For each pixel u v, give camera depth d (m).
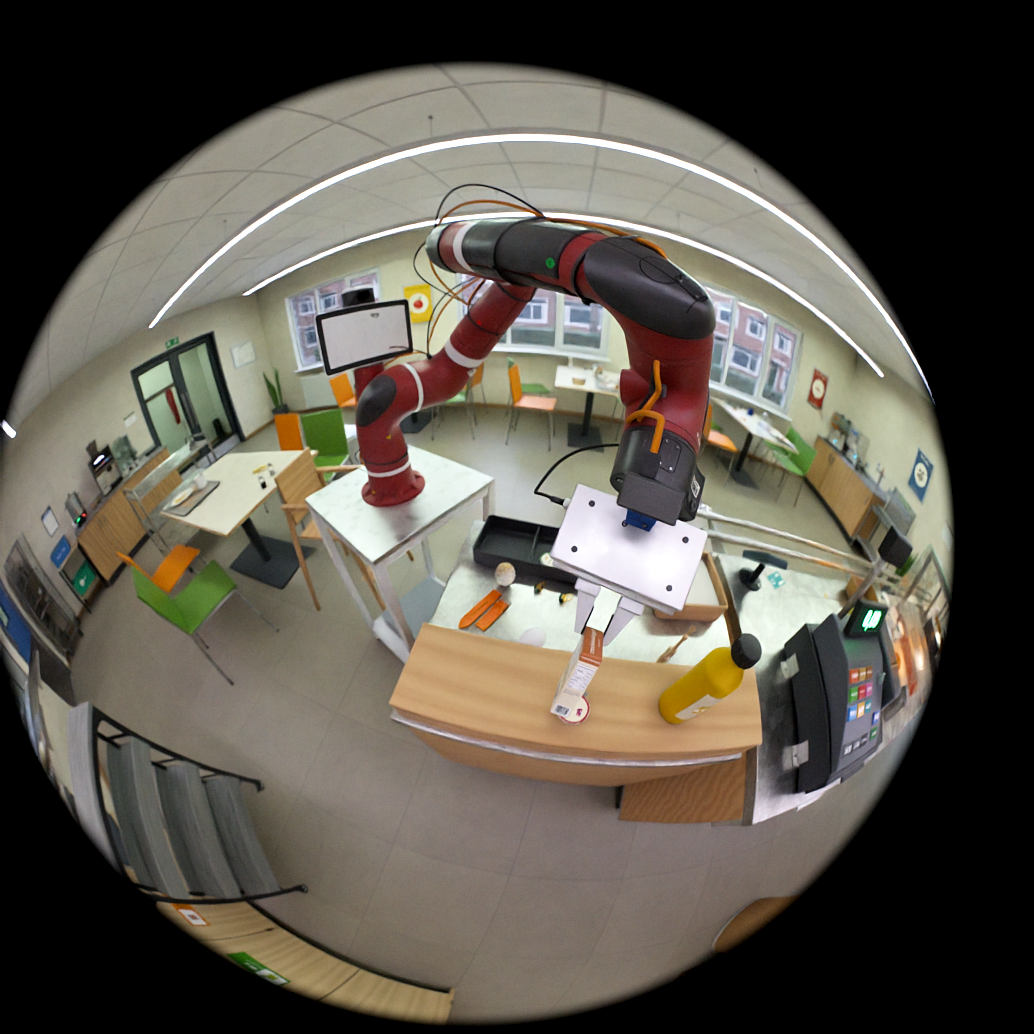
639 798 0.682
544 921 0.467
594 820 0.829
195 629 1.060
